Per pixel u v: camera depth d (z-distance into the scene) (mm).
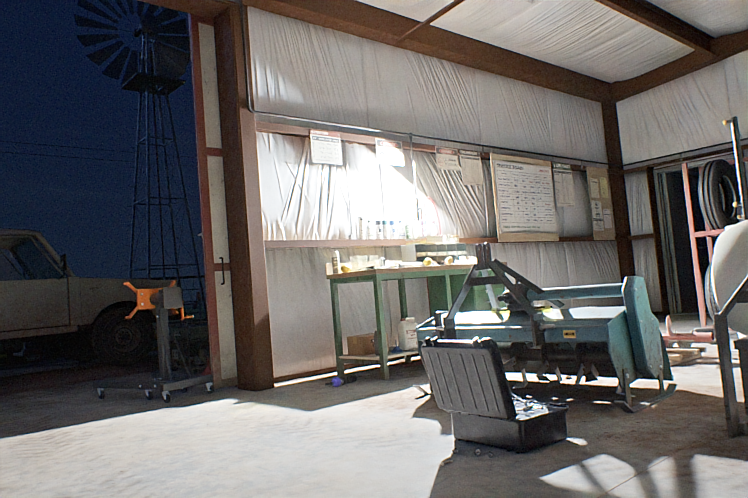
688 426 2744
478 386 2573
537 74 8094
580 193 8873
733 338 5679
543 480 2185
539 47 7652
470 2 6307
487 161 7556
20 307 7345
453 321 3773
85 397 5382
